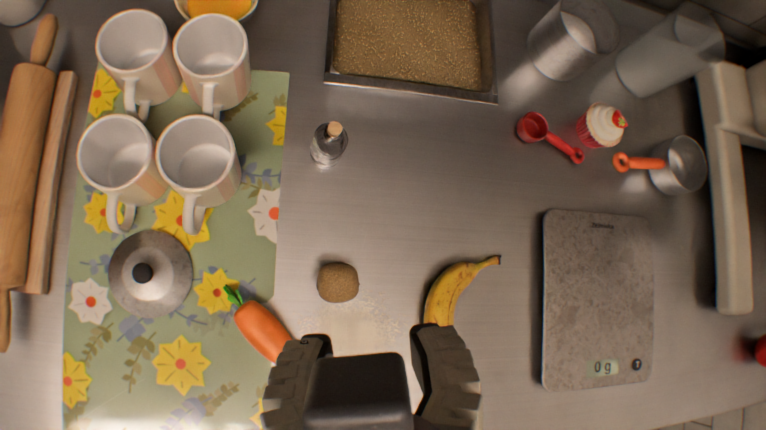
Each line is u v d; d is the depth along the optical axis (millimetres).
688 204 689
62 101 497
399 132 600
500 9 665
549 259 593
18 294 475
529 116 632
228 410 507
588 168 653
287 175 563
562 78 653
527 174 630
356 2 609
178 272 507
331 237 563
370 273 566
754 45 723
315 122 580
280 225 553
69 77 503
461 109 624
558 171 641
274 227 550
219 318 522
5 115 445
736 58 754
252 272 537
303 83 584
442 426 128
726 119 648
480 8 633
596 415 600
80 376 477
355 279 529
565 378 574
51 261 490
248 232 543
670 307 652
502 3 668
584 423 594
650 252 631
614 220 625
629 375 595
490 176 617
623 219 629
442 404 141
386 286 567
